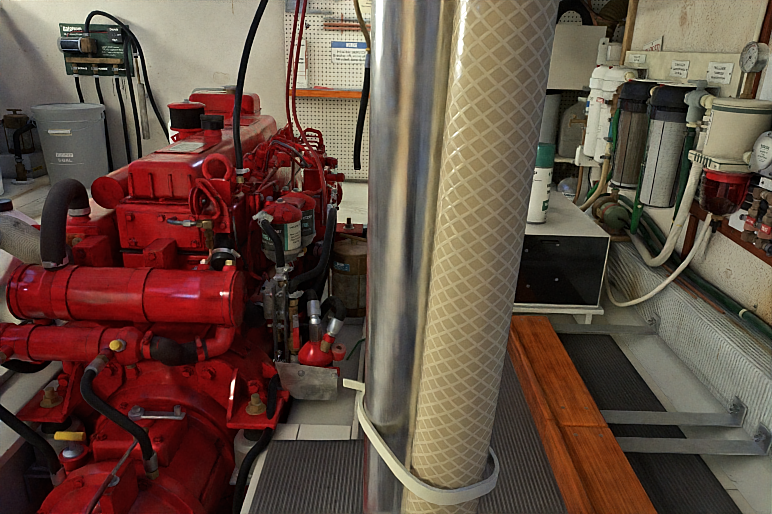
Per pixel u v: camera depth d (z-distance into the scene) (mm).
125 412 1041
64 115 2554
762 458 993
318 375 1131
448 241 152
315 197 1577
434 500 175
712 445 1013
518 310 1450
